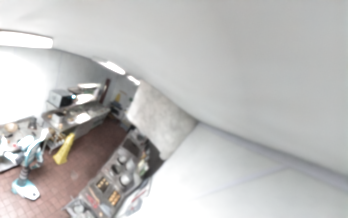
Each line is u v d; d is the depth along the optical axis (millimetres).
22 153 1604
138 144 1925
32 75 2168
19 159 1538
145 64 162
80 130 3154
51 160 2963
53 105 2593
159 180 374
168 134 371
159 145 522
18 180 2157
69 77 2613
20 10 180
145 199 461
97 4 57
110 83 3938
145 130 759
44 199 2150
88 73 2839
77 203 1769
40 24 291
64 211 1886
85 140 3545
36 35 546
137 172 959
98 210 1097
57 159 2898
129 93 3578
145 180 726
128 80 3385
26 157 1549
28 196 2035
